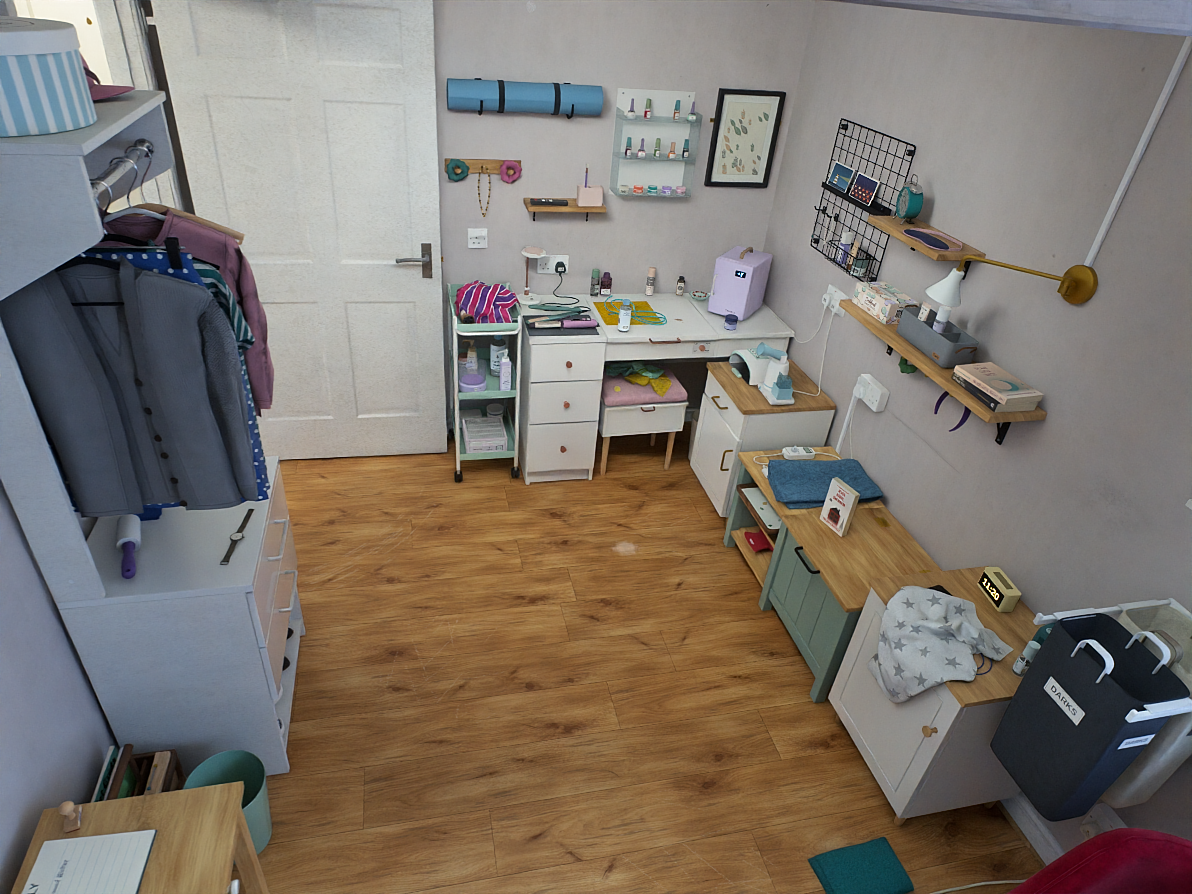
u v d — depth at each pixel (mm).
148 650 1821
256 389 1882
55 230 1268
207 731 2022
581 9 2862
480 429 3464
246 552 1871
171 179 2770
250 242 2925
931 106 2405
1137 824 1841
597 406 3296
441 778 2213
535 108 2919
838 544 2534
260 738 2083
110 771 1839
